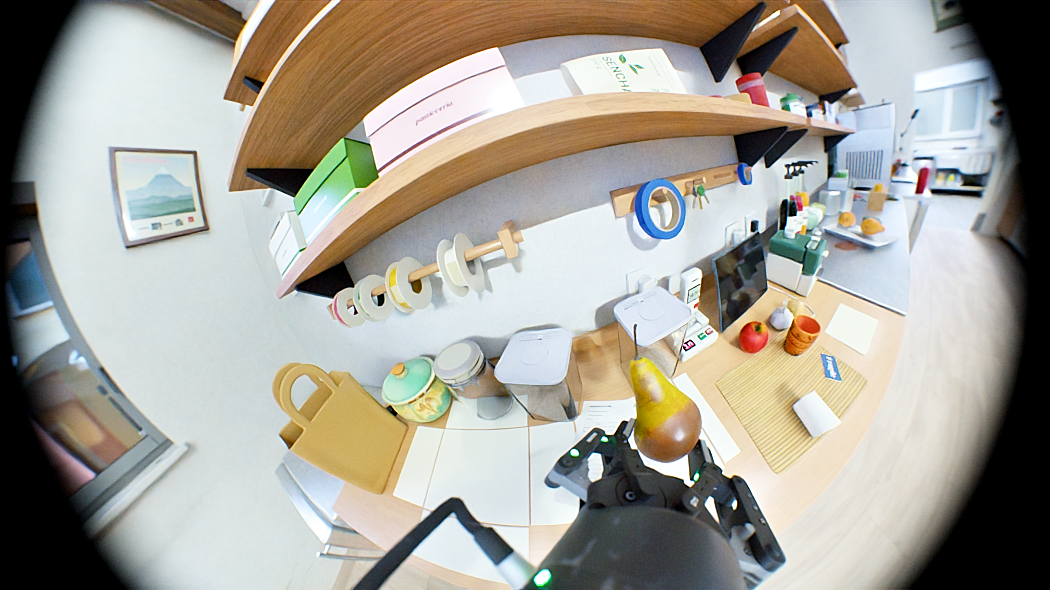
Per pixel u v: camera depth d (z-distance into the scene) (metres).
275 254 0.182
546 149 0.215
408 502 0.119
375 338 0.464
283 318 0.512
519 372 0.247
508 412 0.326
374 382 0.562
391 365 0.502
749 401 0.098
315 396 0.186
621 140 0.252
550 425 0.269
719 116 0.105
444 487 0.160
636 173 0.312
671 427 0.075
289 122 0.117
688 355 0.247
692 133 0.224
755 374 0.122
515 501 0.132
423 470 0.194
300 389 0.438
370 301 0.287
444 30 0.140
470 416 0.333
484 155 0.159
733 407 0.113
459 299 0.404
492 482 0.172
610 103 0.115
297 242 0.176
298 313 0.478
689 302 0.274
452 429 0.301
